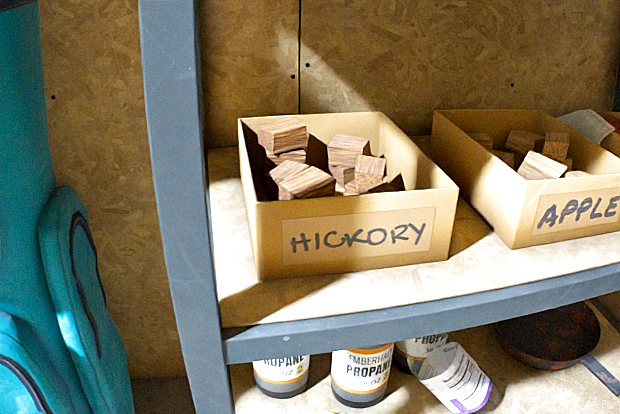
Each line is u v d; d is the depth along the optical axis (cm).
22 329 51.5
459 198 65.4
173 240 36.5
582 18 85.1
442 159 70.2
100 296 67.3
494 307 47.4
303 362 82.4
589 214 54.7
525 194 51.0
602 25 86.6
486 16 81.8
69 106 74.6
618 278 50.9
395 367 91.7
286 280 49.5
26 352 50.2
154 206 86.1
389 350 77.9
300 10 76.0
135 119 78.3
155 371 103.7
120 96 76.0
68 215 56.8
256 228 46.5
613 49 89.7
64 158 78.4
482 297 47.5
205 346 41.8
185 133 33.1
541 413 78.6
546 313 103.1
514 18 82.8
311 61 80.1
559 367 86.2
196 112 32.6
